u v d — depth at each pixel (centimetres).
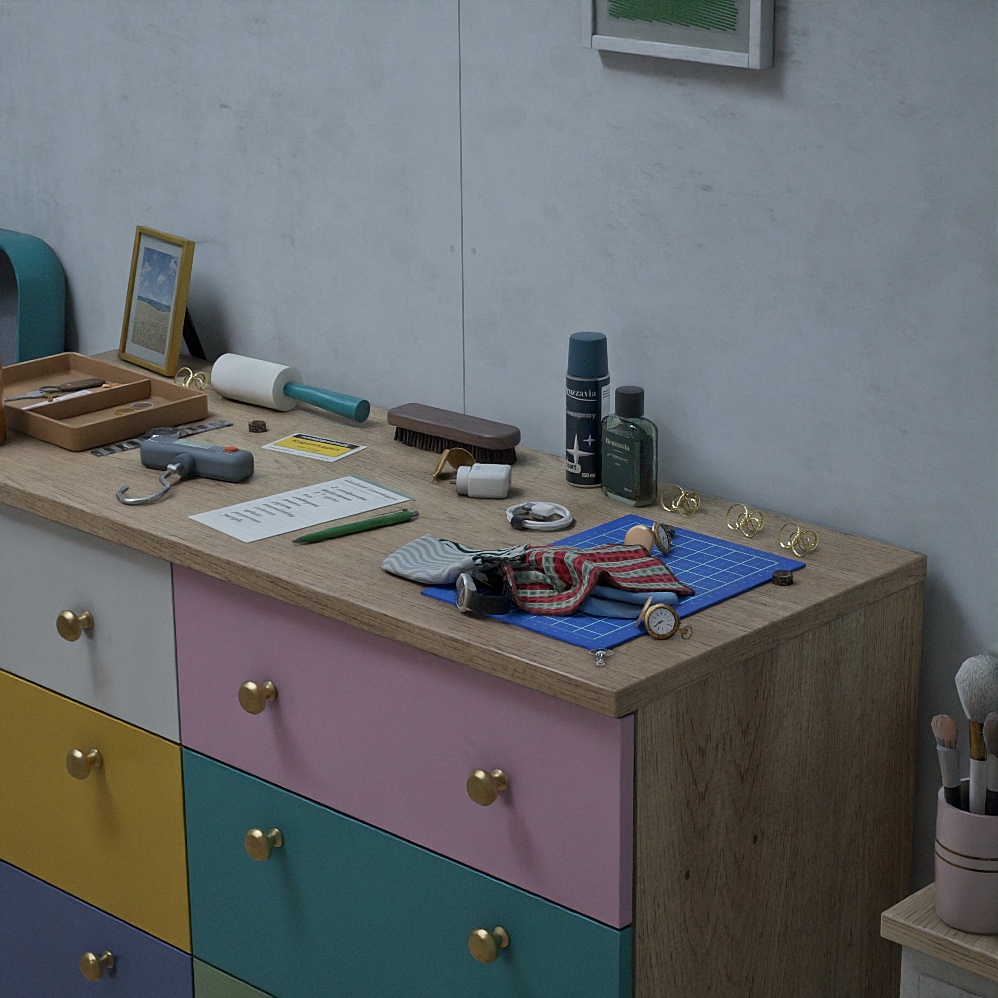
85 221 330.4
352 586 240.6
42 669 277.4
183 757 263.2
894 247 243.8
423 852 240.2
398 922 245.3
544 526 254.5
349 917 250.4
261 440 285.2
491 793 227.4
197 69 307.9
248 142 304.7
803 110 247.4
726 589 238.0
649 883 225.8
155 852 270.8
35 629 276.5
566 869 227.1
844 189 246.3
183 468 271.4
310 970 256.8
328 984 255.3
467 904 237.6
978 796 197.0
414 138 285.2
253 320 311.8
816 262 250.7
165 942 274.0
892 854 255.2
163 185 317.6
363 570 244.7
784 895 242.3
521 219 276.8
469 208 281.8
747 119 252.4
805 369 254.8
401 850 242.4
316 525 257.4
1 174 340.6
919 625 249.8
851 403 251.8
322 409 296.6
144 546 257.2
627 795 220.9
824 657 238.7
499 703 228.0
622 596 232.3
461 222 283.1
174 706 262.2
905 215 242.1
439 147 282.8
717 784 230.3
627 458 260.7
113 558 263.4
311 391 292.2
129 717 268.2
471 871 236.1
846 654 241.3
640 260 266.4
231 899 263.3
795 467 258.6
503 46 272.6
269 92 300.0
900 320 245.4
